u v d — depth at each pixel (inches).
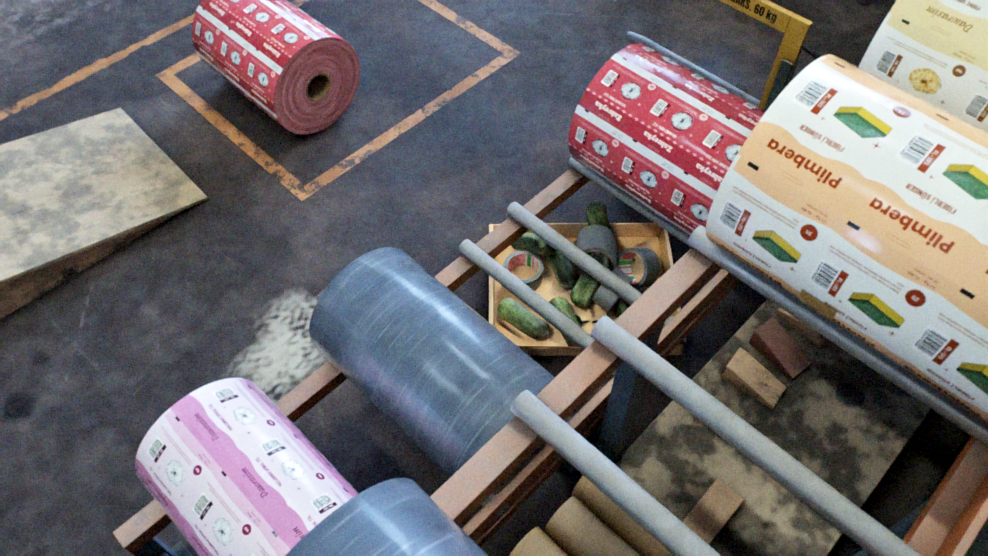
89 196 80.55
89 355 72.23
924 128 33.34
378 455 66.29
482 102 92.23
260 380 70.59
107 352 72.41
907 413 62.37
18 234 75.55
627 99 62.56
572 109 91.43
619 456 60.57
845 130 33.81
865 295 33.99
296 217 81.93
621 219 81.50
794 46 73.44
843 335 39.37
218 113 91.35
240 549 44.05
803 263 35.49
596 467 35.18
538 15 102.04
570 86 93.81
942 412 37.36
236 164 86.51
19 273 72.36
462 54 97.46
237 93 93.43
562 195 72.18
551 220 81.47
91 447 66.87
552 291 76.01
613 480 34.81
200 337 73.31
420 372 50.00
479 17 101.87
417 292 53.27
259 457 46.70
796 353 64.60
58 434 67.60
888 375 38.49
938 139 32.95
